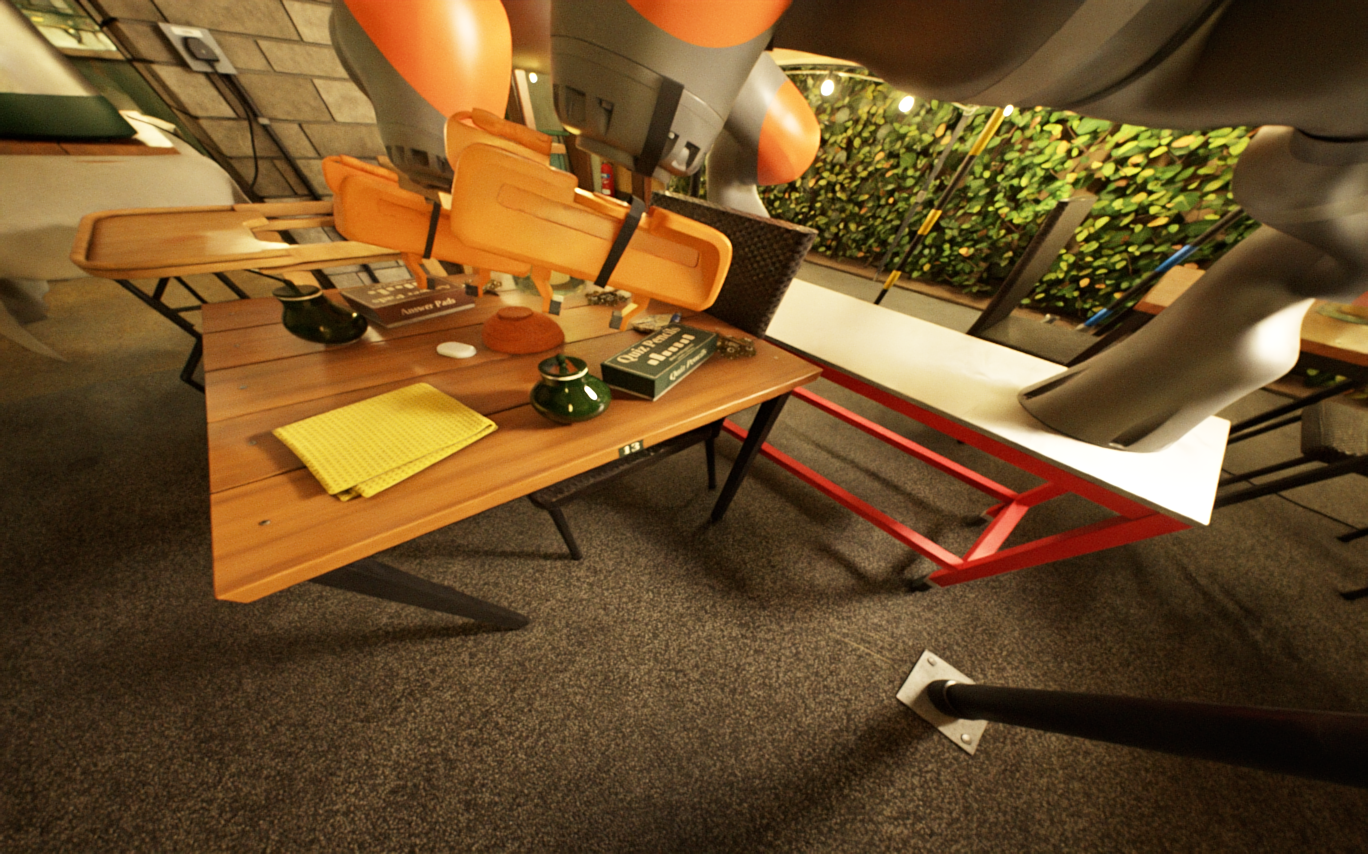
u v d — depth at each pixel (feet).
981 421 2.047
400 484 1.100
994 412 2.124
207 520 3.306
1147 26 0.607
